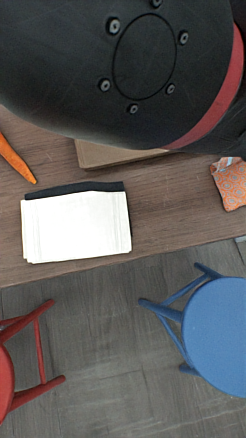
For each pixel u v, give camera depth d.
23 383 1.013
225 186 0.427
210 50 0.100
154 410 0.973
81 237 0.401
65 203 0.411
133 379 1.004
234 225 0.411
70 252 0.397
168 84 0.096
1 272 0.403
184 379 0.999
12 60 0.078
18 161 0.434
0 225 0.424
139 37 0.080
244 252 1.126
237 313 0.646
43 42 0.074
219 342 0.629
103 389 0.998
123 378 1.006
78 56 0.078
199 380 0.996
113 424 0.965
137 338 1.044
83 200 0.411
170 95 0.101
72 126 0.105
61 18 0.070
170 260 1.127
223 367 0.613
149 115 0.105
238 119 0.153
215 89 0.114
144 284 1.102
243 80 0.135
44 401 0.994
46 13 0.069
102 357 1.029
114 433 0.957
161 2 0.078
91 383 1.005
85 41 0.075
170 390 0.990
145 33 0.080
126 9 0.074
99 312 1.077
